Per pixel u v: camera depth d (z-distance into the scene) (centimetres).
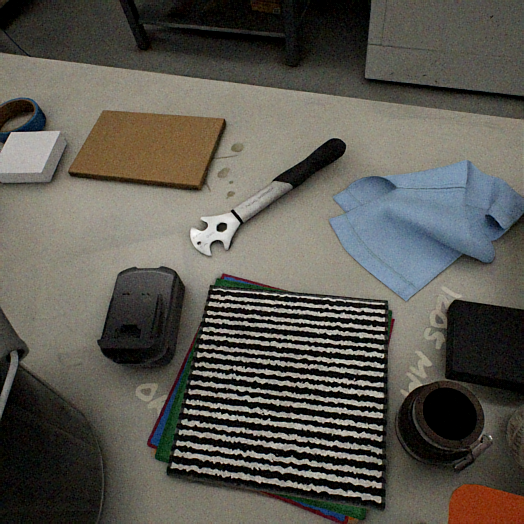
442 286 51.2
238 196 61.9
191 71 219.5
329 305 51.0
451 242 50.7
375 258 53.9
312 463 42.8
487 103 183.9
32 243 62.1
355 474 41.8
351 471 42.0
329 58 211.4
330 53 213.3
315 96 70.4
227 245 57.1
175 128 68.9
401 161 61.5
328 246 55.9
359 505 40.6
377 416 44.3
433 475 41.6
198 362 49.4
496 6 154.0
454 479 41.3
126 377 50.3
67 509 34.2
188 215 61.2
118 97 76.4
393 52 181.4
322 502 41.2
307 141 65.6
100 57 235.3
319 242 56.4
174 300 50.6
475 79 179.7
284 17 190.5
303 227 57.8
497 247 52.9
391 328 49.1
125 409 48.5
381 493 41.1
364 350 47.8
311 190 60.8
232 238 58.3
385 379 46.0
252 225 59.0
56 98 78.5
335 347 48.4
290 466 42.9
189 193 63.3
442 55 175.6
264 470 43.0
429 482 41.4
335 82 202.2
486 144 61.2
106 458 46.1
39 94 79.7
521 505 33.4
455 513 33.7
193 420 46.2
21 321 55.8
